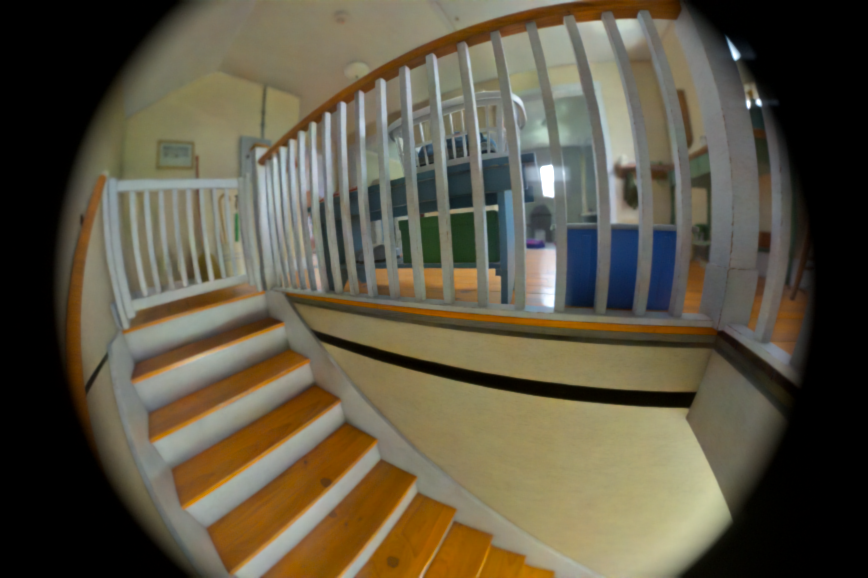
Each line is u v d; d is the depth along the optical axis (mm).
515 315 606
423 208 1097
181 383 716
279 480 738
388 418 1001
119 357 447
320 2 960
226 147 1608
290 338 1285
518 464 704
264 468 712
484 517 846
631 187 1786
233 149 1679
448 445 851
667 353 412
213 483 491
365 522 725
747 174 220
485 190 636
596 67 1680
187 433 579
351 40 1483
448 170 662
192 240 916
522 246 571
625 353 472
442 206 653
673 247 441
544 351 583
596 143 419
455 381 753
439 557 756
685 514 367
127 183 534
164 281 1257
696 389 371
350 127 3368
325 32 1302
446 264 690
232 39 979
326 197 891
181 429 560
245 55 1227
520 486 722
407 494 957
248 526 478
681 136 306
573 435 580
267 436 805
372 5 1109
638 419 469
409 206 706
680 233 369
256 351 1123
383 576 564
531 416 641
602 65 1636
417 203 713
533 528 743
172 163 1174
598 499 561
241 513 522
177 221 823
